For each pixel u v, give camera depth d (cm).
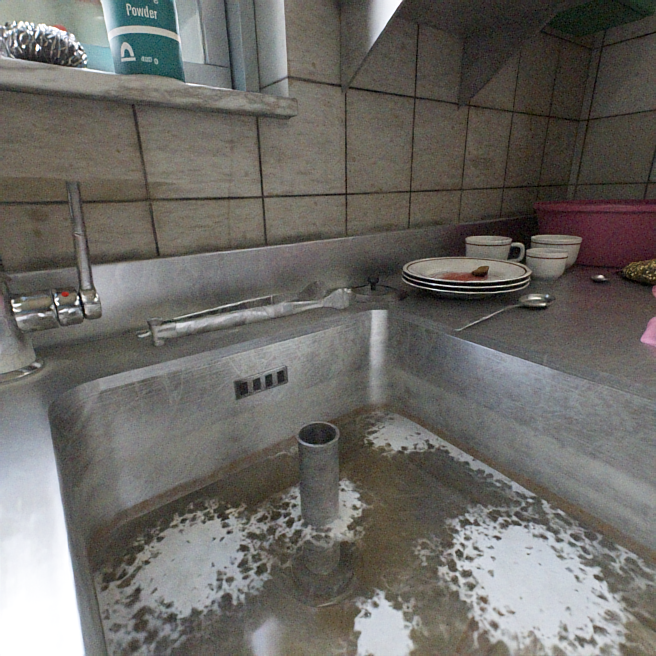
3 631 16.0
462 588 34.0
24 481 24.0
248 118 52.3
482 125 80.2
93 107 42.5
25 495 22.8
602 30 87.9
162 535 39.7
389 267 71.7
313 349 50.9
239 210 54.5
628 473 36.0
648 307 53.6
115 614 32.6
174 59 44.9
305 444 37.3
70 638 15.6
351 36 55.4
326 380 53.6
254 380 46.3
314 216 61.9
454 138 76.3
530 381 41.5
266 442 50.1
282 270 58.6
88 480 37.3
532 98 87.7
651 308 53.1
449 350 49.1
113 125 43.9
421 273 64.9
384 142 66.5
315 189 60.9
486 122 80.7
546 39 85.4
